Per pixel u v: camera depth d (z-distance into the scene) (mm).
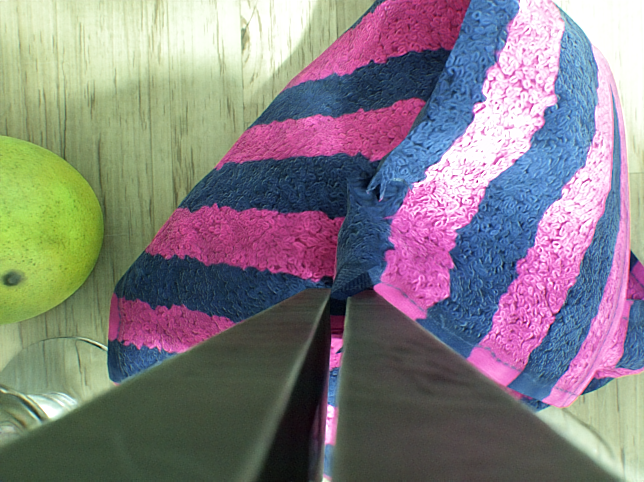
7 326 195
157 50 190
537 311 114
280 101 158
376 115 127
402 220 109
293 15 186
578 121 106
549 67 103
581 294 120
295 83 159
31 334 194
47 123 193
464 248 110
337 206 123
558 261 114
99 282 192
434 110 99
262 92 187
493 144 102
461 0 114
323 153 129
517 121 101
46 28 193
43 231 141
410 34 126
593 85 112
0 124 195
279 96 163
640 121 177
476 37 97
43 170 146
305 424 53
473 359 112
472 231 111
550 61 103
